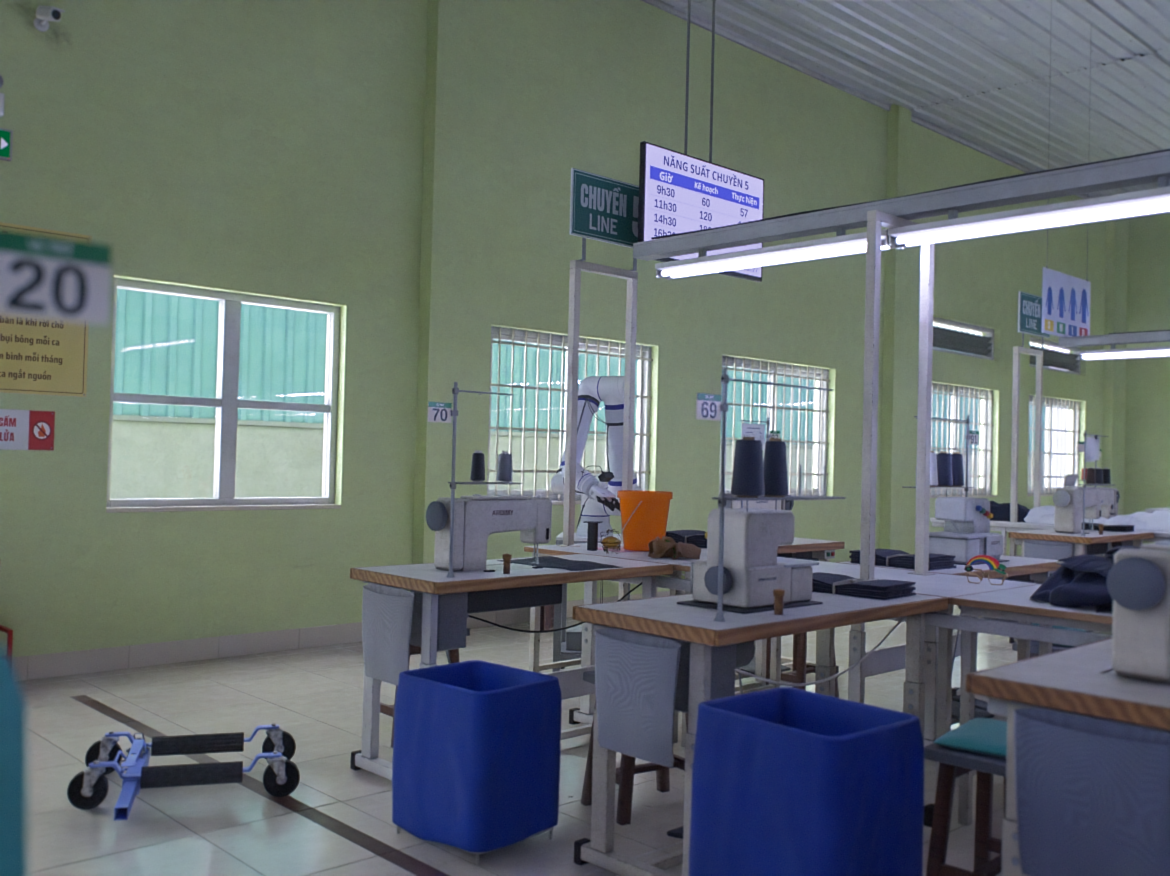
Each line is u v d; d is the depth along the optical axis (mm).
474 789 3106
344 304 6681
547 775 3288
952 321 12101
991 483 12761
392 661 3795
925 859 3272
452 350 7102
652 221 5374
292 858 3154
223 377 6223
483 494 7436
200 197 6047
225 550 6155
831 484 10372
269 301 6413
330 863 3123
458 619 3873
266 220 6321
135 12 5796
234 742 4017
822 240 4409
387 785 3865
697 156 8975
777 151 9734
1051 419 13922
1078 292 8678
